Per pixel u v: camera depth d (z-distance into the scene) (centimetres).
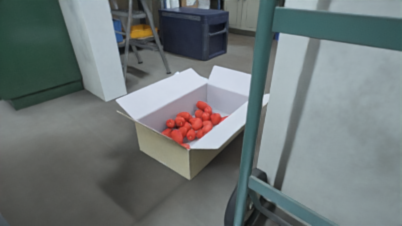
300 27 26.7
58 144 102.7
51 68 133.0
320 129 54.6
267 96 102.4
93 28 118.5
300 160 62.0
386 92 42.9
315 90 51.6
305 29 26.4
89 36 118.4
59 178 85.4
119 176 86.6
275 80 57.2
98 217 71.7
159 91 107.3
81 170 89.1
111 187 82.0
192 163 82.1
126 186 82.5
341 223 61.4
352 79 45.8
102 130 112.6
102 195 79.0
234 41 279.1
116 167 90.7
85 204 75.7
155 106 100.4
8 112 126.5
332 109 50.8
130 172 88.5
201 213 73.4
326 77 48.9
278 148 65.3
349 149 51.9
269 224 70.4
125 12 151.5
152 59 212.6
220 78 122.8
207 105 122.0
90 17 115.5
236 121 85.1
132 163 92.8
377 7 38.8
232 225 58.9
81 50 132.0
